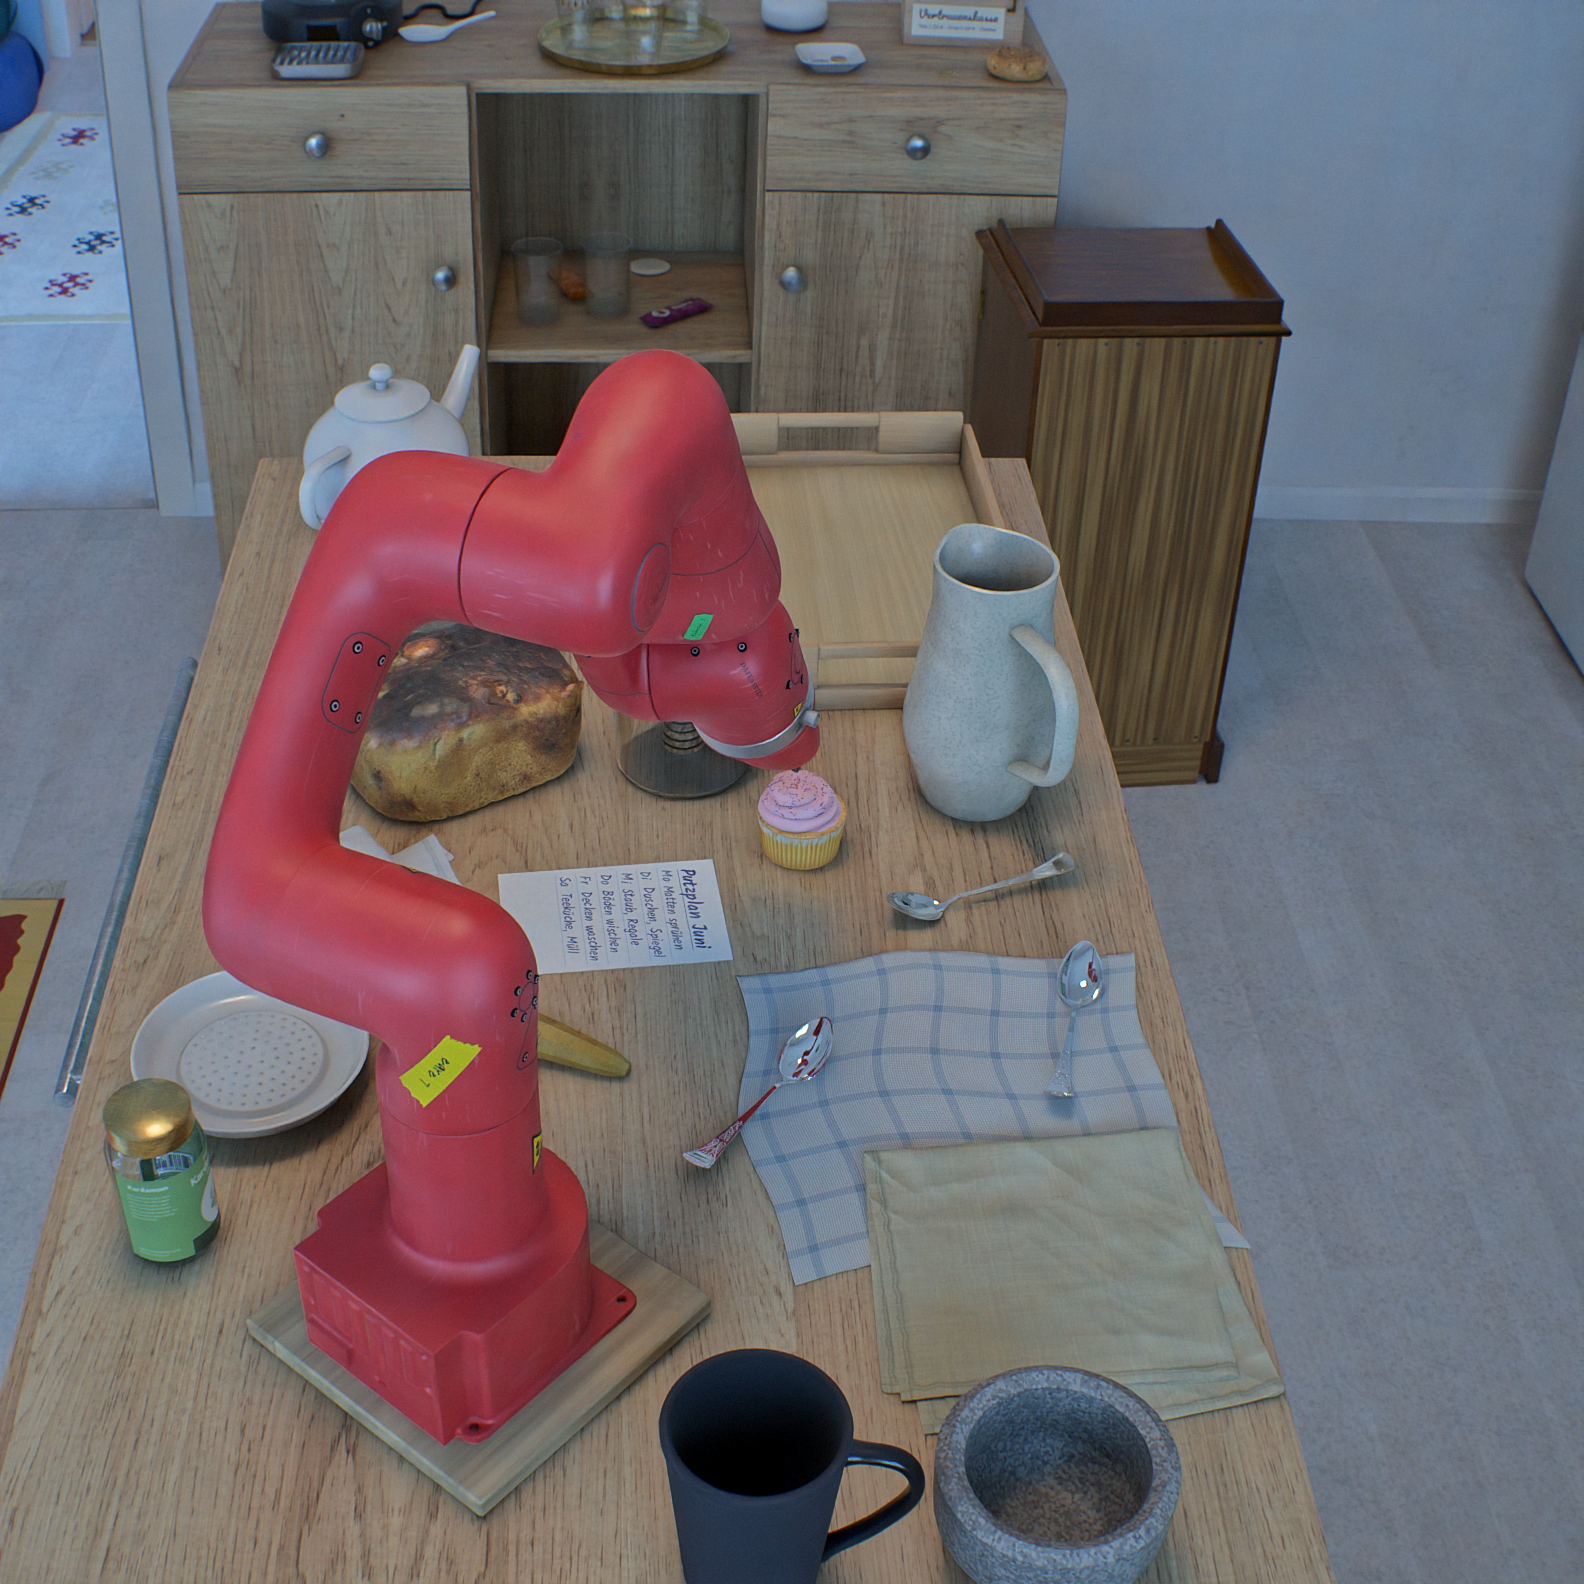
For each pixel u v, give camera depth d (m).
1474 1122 2.604
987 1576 1.011
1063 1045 1.378
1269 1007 2.761
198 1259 1.210
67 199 4.776
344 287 3.005
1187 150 3.379
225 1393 1.137
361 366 3.079
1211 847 3.023
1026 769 1.495
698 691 1.252
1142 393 2.748
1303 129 3.365
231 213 2.928
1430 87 3.330
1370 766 3.191
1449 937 2.883
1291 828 3.064
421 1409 1.098
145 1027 1.325
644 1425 1.134
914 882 1.505
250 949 1.021
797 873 1.508
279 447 3.147
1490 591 3.609
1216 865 2.991
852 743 1.633
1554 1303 2.375
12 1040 2.621
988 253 2.873
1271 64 3.299
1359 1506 2.154
